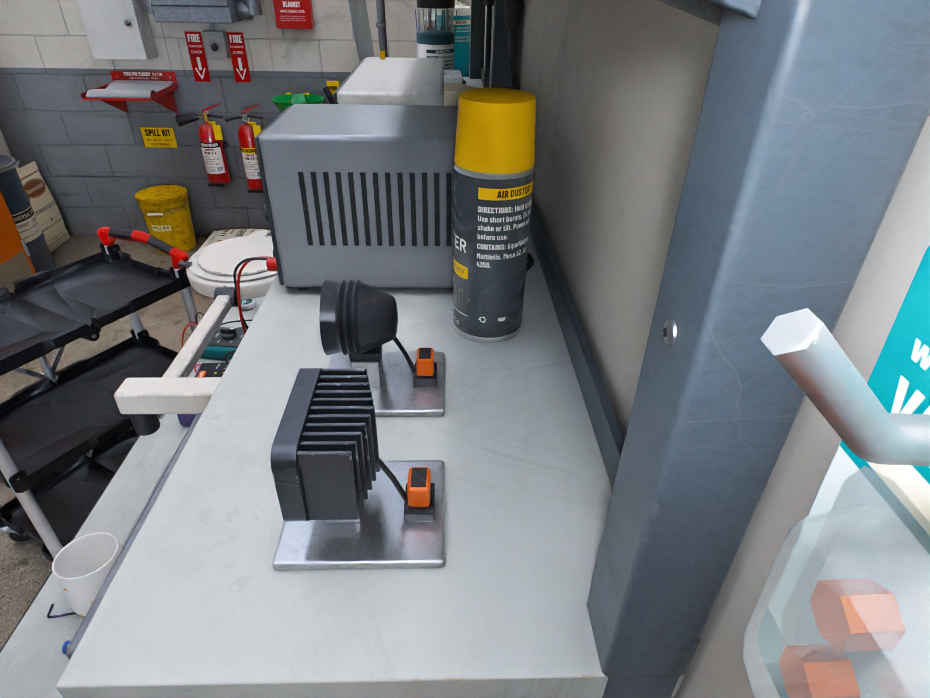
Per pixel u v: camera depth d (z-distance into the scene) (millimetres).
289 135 500
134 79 3462
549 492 370
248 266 794
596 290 456
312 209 534
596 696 285
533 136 437
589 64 477
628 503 236
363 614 299
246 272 780
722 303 162
